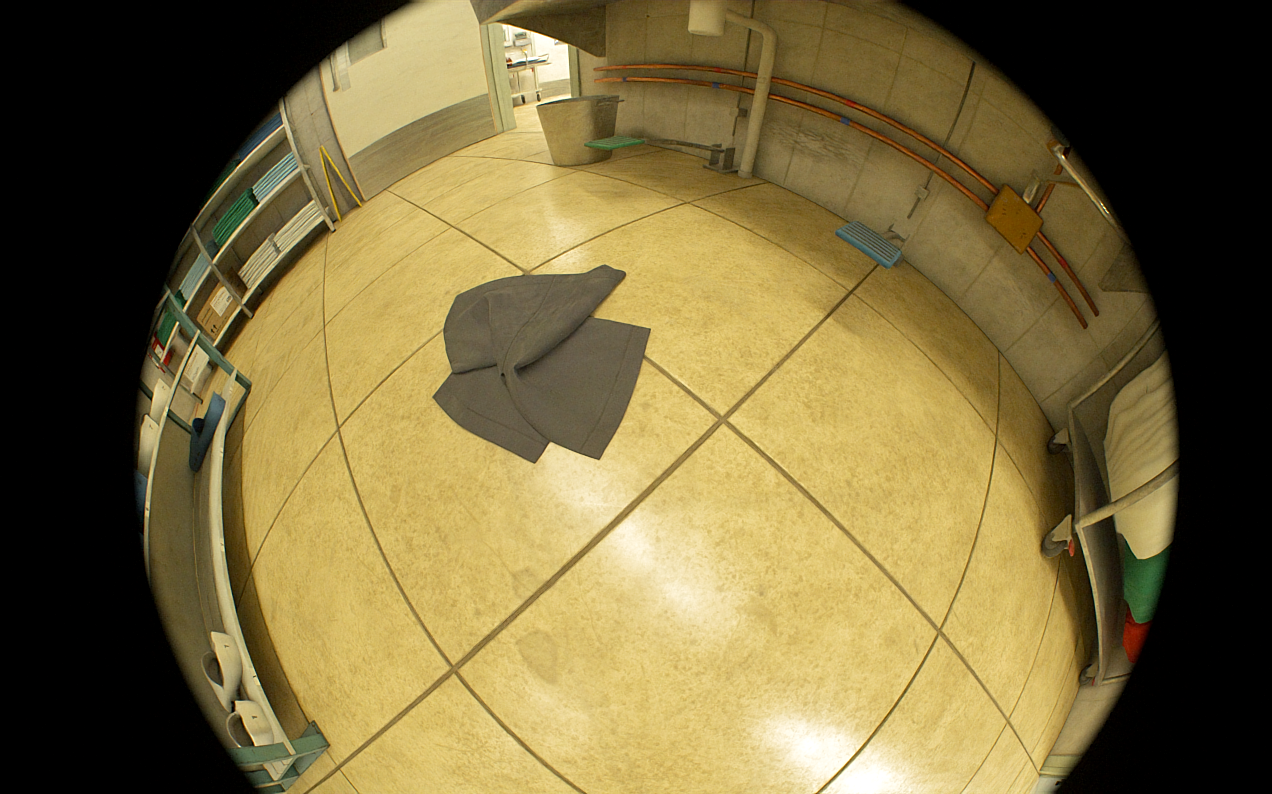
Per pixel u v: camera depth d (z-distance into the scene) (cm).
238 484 28.4
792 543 31.4
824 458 35.2
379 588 27.0
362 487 31.5
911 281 54.0
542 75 222.9
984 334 51.0
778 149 57.9
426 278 47.4
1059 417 38.3
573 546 30.7
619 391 37.1
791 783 20.5
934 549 30.9
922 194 38.0
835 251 54.1
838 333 43.3
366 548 28.6
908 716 22.5
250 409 35.9
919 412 38.7
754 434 35.9
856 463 35.1
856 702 24.3
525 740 22.4
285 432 33.9
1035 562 28.9
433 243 53.3
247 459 30.9
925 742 20.1
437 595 27.7
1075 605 22.5
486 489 32.5
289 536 27.2
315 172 46.2
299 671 19.0
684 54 39.6
